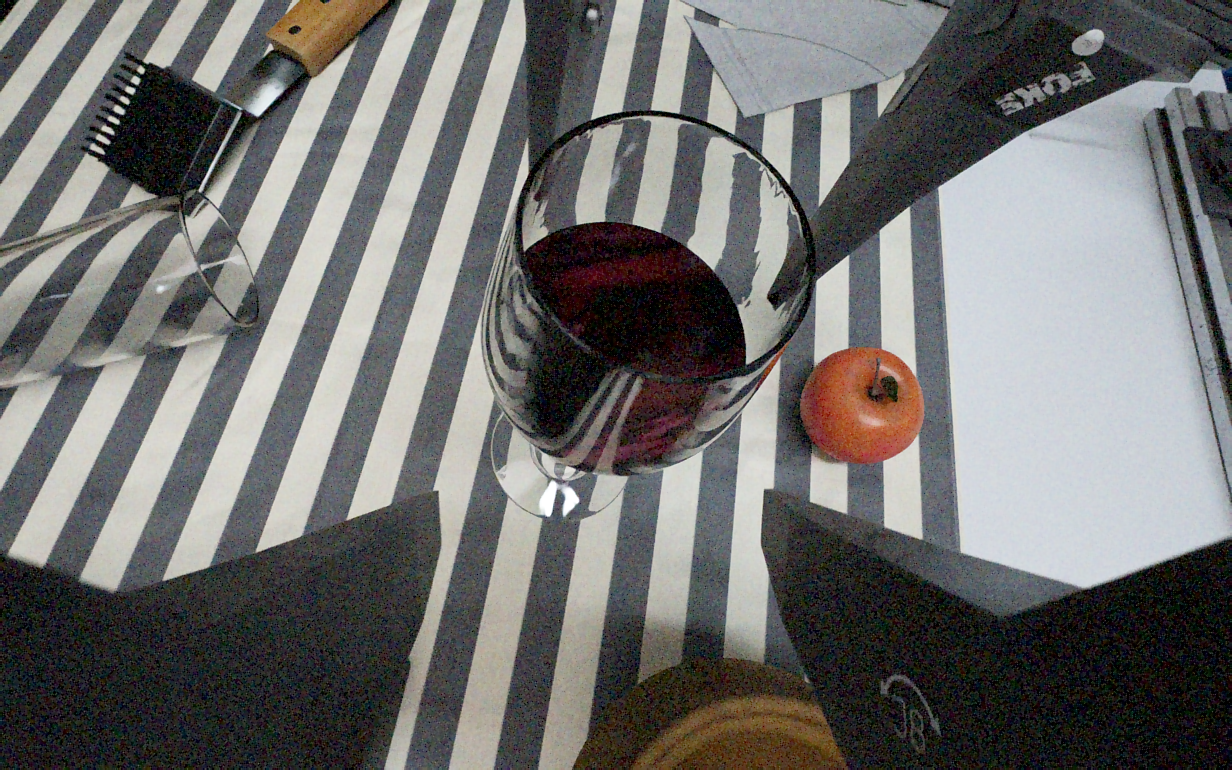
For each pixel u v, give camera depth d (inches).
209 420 14.56
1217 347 15.66
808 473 14.54
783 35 19.95
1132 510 14.49
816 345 15.83
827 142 18.42
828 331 16.00
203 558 13.39
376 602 3.39
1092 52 4.35
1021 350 16.01
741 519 14.08
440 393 15.01
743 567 13.68
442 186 17.35
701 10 20.40
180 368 15.03
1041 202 17.86
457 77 18.93
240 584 2.60
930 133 5.22
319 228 16.69
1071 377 15.76
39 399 14.62
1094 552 14.09
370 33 19.52
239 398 14.79
